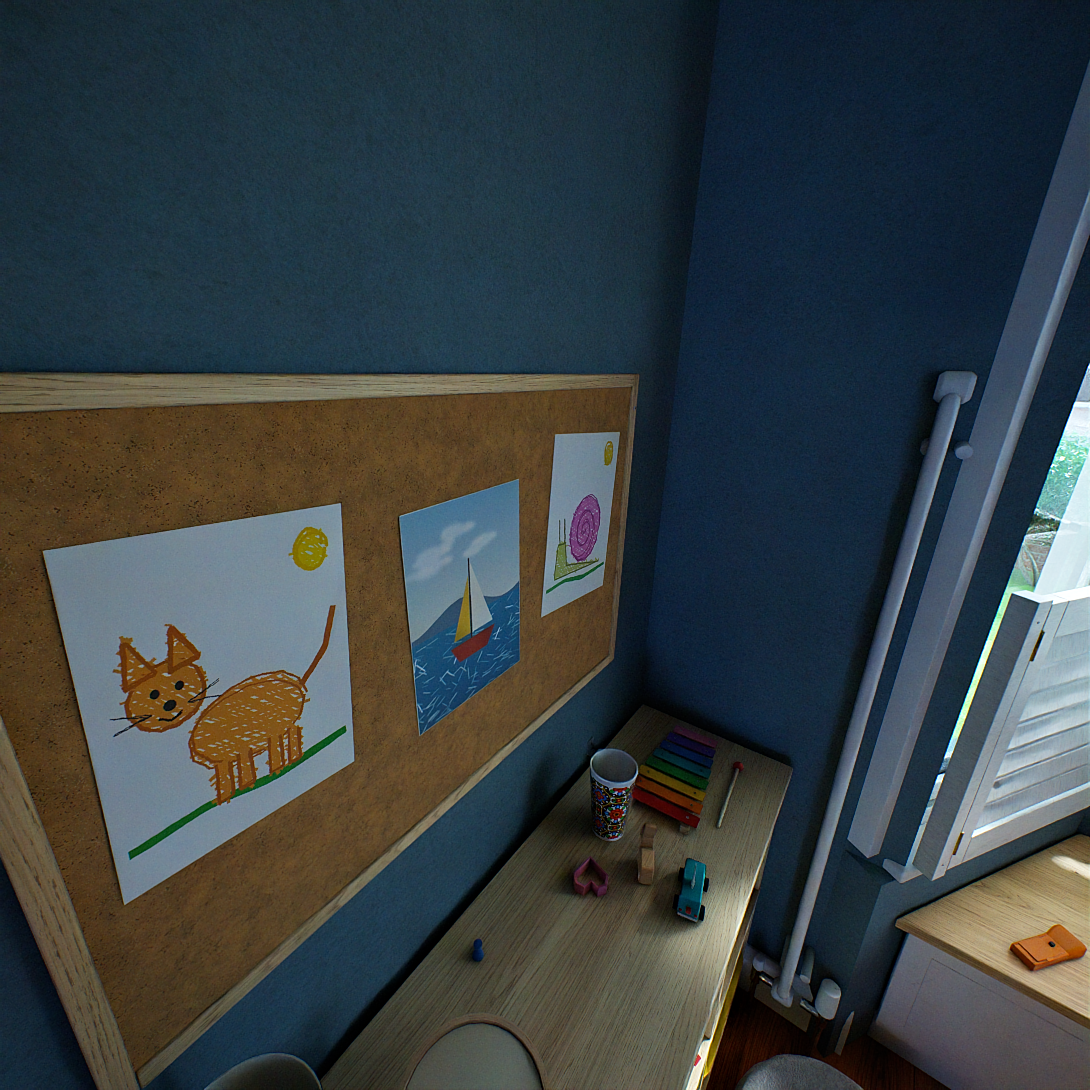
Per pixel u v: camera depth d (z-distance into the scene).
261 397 0.408
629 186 0.804
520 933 0.804
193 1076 0.517
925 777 1.034
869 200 0.860
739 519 1.118
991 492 0.849
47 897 0.366
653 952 0.784
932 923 1.151
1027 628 0.876
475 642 0.711
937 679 0.978
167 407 0.363
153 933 0.437
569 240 0.712
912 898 1.168
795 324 0.965
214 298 0.384
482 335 0.616
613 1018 0.704
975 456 0.856
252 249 0.397
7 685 0.327
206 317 0.382
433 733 0.683
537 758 0.977
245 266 0.396
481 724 0.771
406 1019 0.697
